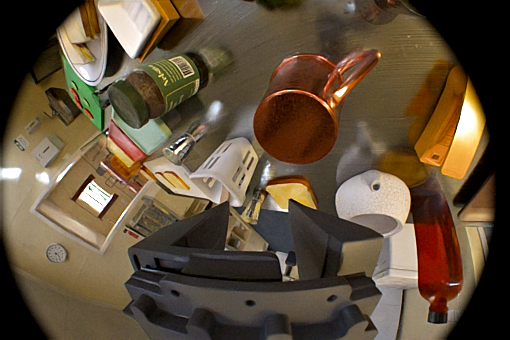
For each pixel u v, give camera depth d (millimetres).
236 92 179
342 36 78
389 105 104
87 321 843
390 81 86
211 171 190
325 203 304
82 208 3796
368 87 104
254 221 355
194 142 259
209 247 78
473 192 80
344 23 67
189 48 138
